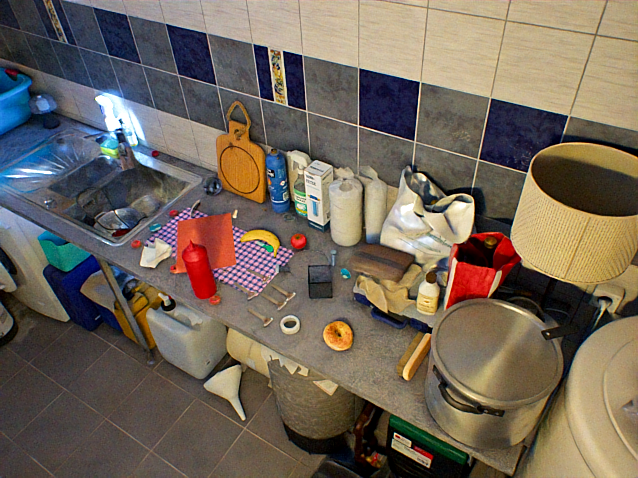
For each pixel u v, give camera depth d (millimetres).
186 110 2086
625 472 1018
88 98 2438
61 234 1984
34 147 2449
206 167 2258
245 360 2400
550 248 1168
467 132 1450
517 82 1287
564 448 1178
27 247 2460
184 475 2201
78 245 1955
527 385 1173
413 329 1584
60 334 2781
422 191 1607
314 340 1570
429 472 1976
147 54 2002
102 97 2319
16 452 2309
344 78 1565
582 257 1138
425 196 1615
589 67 1177
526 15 1182
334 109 1662
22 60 2555
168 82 2038
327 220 1907
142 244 1921
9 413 2451
